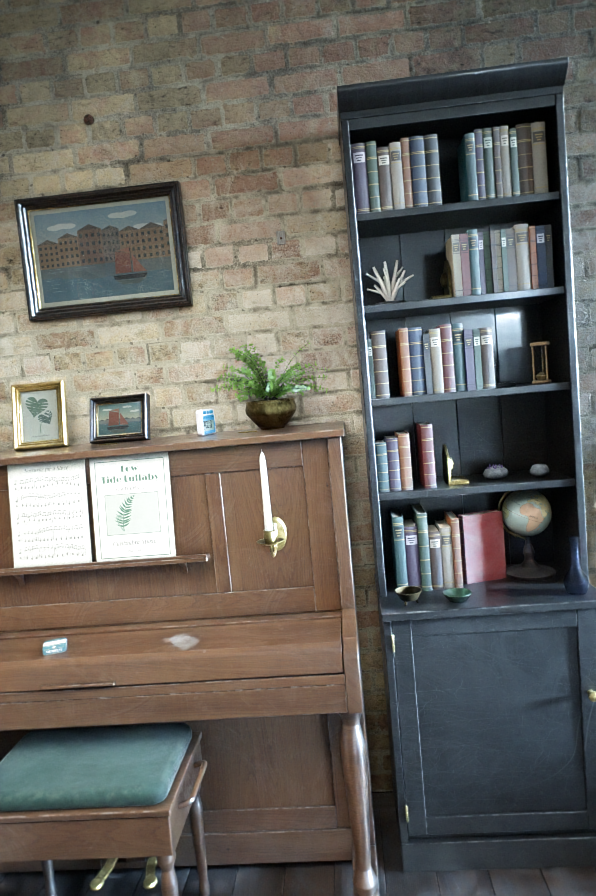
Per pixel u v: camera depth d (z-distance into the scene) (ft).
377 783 7.780
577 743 6.279
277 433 6.269
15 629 6.634
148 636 6.202
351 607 6.305
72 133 7.296
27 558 6.428
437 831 6.433
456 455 7.288
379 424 7.314
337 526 6.239
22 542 6.435
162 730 6.133
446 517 6.941
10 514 6.542
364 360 6.436
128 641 6.119
